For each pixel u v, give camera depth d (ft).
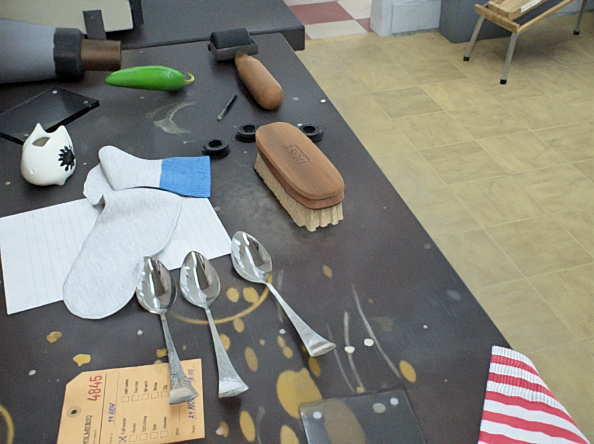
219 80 2.617
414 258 1.747
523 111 8.622
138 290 1.611
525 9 9.010
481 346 1.501
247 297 1.631
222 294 1.639
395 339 1.518
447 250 6.363
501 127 8.285
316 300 1.621
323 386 1.412
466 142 7.992
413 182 7.302
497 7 9.068
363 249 1.778
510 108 8.690
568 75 9.493
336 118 2.364
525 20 8.921
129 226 1.840
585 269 6.137
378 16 10.573
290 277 1.689
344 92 9.078
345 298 1.627
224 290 1.651
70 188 2.014
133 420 1.342
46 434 1.319
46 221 1.874
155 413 1.356
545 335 5.480
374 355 1.480
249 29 3.050
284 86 2.573
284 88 2.559
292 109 2.420
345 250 1.774
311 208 1.799
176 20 3.145
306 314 1.583
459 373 1.439
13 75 2.493
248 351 1.491
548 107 8.709
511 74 9.525
